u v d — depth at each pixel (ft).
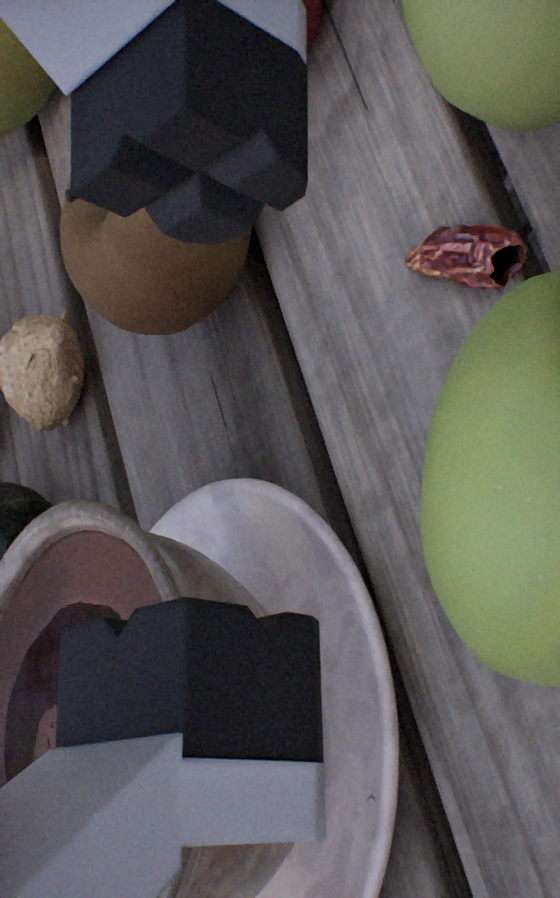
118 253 1.093
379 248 1.106
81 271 1.132
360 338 1.108
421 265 1.041
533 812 0.925
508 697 0.953
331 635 1.047
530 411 0.738
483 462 0.755
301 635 0.303
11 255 1.534
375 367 1.091
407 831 1.004
